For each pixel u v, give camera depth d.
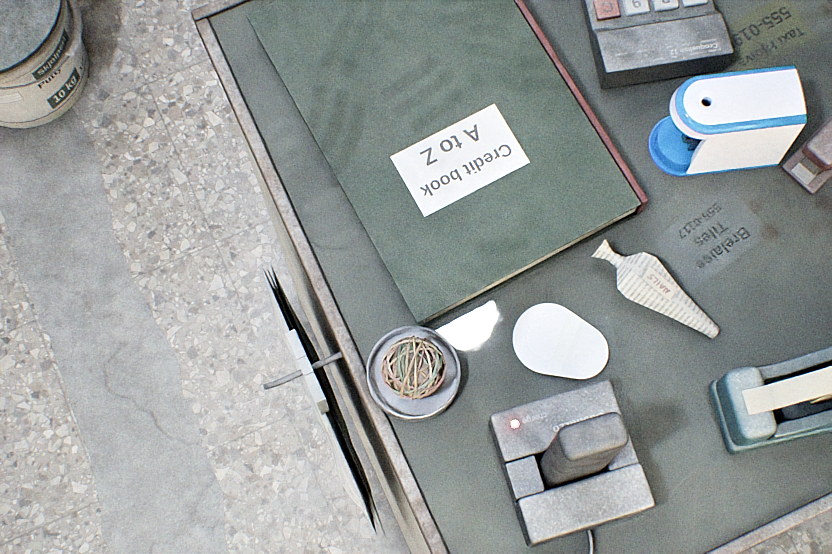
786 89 0.978
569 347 1.011
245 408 1.871
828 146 1.005
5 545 1.814
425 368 0.957
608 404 0.964
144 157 1.988
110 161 1.986
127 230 1.952
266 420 1.866
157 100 2.016
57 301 1.919
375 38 1.062
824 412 0.948
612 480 0.937
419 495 0.980
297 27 1.065
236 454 1.851
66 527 1.821
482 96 1.046
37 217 1.959
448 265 1.004
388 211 1.017
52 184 1.974
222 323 1.909
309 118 1.041
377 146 1.033
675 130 1.050
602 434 0.827
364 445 1.805
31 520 1.824
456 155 1.031
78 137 1.997
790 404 0.932
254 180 1.976
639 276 0.999
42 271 1.933
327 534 1.817
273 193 1.053
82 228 1.953
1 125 2.001
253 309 1.915
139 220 1.957
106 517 1.825
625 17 1.081
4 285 1.927
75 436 1.860
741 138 0.990
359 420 1.515
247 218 1.958
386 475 1.398
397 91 1.048
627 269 1.004
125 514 1.826
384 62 1.055
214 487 1.837
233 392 1.878
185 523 1.822
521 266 1.003
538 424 0.960
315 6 1.071
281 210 1.049
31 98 1.908
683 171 1.055
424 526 0.973
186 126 2.003
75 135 1.998
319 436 1.859
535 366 1.008
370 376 1.004
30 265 1.936
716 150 1.008
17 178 1.977
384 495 1.833
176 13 2.061
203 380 1.884
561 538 0.966
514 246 1.008
